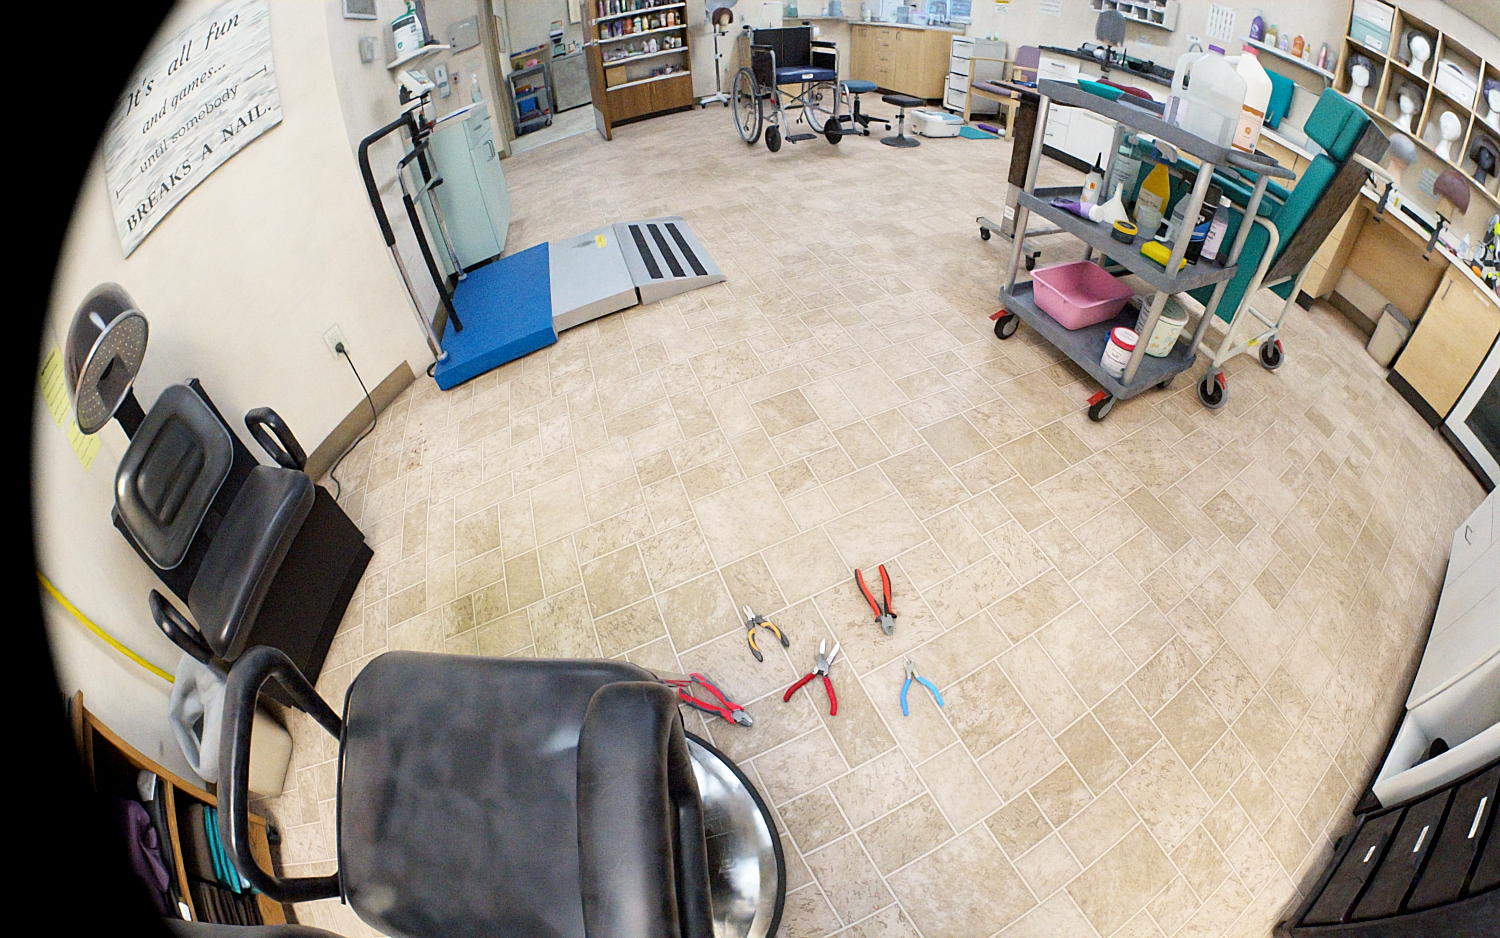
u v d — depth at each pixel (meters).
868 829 0.767
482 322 1.597
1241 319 1.283
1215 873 0.650
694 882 0.371
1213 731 0.853
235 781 0.152
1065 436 1.398
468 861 0.302
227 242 0.553
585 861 0.224
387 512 1.126
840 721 0.898
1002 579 1.104
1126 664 0.968
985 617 1.045
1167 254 1.116
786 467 1.291
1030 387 1.528
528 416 1.391
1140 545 1.165
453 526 1.118
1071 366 1.611
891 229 2.236
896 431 1.384
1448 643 0.687
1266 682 0.911
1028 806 0.789
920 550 1.148
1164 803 0.767
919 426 1.399
